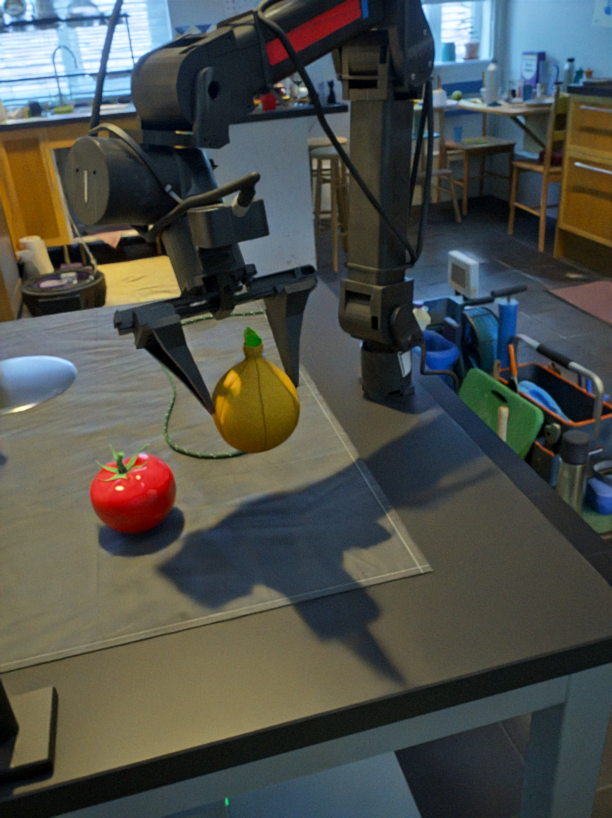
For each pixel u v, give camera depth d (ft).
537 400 7.631
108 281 14.061
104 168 1.642
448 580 1.872
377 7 2.126
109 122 13.995
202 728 1.526
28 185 14.112
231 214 1.576
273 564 1.973
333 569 1.937
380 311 2.530
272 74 1.910
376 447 2.484
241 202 1.526
